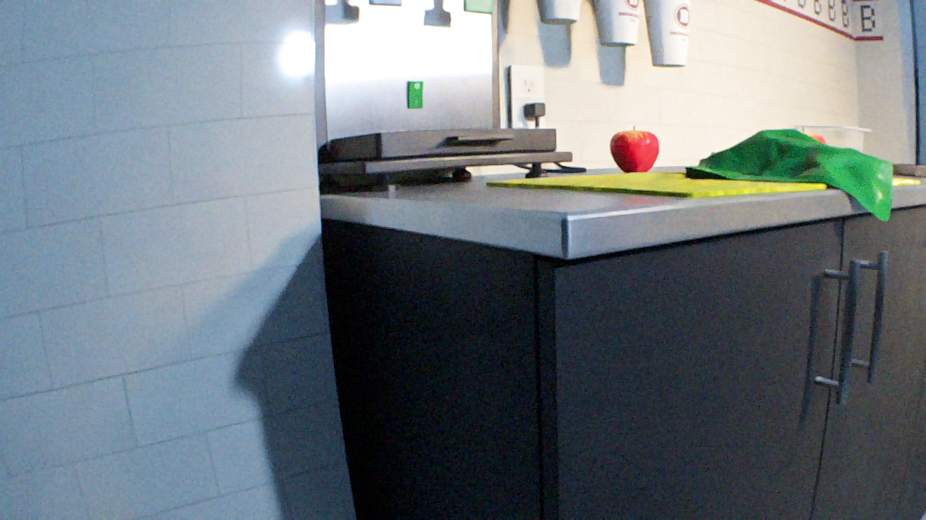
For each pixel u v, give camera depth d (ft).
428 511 2.115
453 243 1.698
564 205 1.490
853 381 2.663
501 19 3.393
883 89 6.171
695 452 1.894
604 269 1.512
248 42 1.839
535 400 1.534
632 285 1.583
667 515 1.861
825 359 2.408
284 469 2.169
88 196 1.595
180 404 1.890
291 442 2.175
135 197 1.698
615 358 1.587
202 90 1.776
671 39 3.611
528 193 1.904
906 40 6.021
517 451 1.630
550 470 1.544
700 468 1.930
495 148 2.536
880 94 6.213
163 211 1.767
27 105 1.405
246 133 1.902
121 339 1.732
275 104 1.946
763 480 2.234
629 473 1.703
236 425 2.031
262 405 2.086
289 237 2.064
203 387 1.937
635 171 3.068
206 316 1.915
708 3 4.514
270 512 2.150
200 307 1.897
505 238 1.486
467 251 1.653
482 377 1.697
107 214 1.646
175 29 1.670
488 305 1.619
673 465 1.830
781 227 2.014
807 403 2.364
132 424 1.784
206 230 1.872
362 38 2.570
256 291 2.017
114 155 1.629
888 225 2.688
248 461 2.074
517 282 1.511
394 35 2.663
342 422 2.616
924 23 8.824
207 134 1.817
